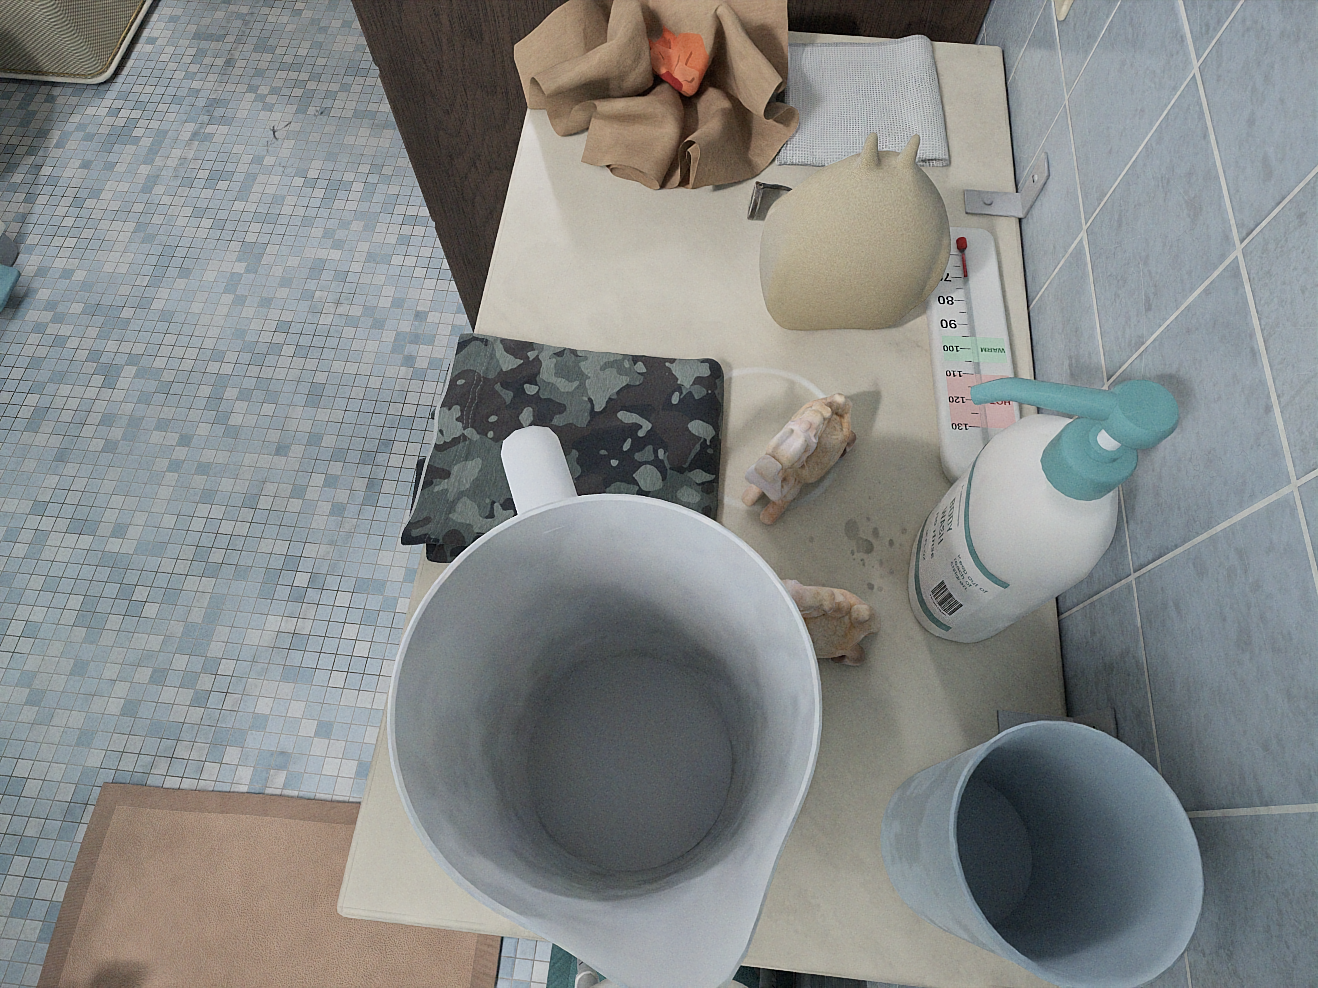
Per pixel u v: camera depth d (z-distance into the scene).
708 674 0.404
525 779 0.409
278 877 1.122
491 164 0.929
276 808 1.159
